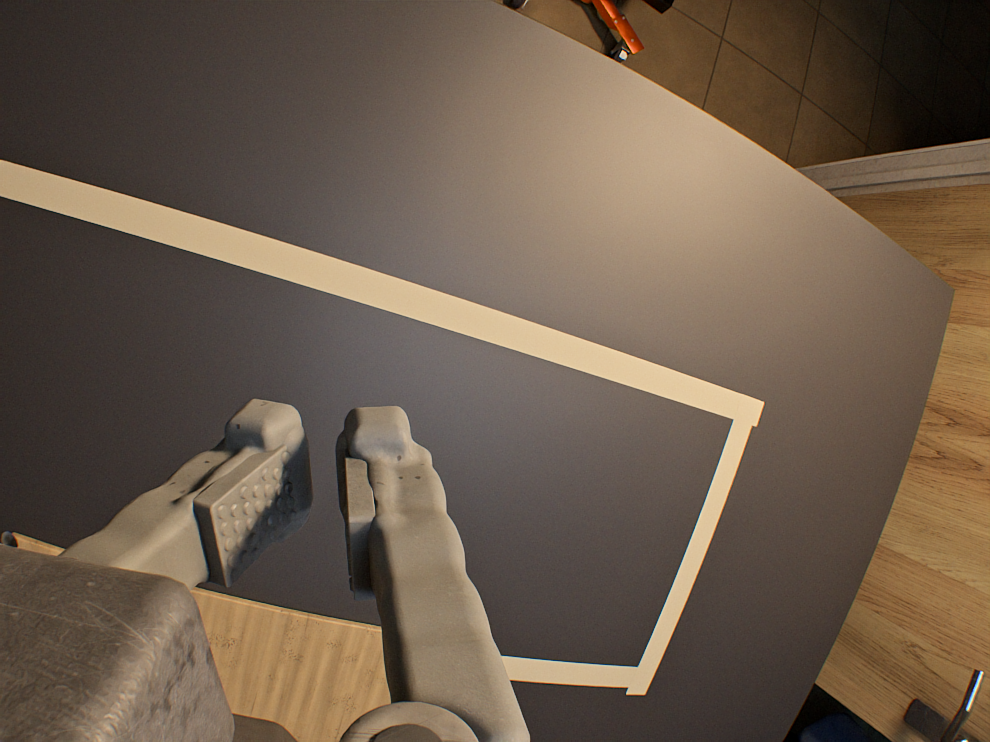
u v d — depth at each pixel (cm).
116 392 45.0
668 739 69.4
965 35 180.7
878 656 81.5
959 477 80.6
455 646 8.4
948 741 61.3
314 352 49.7
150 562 10.1
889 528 89.7
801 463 68.2
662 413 60.7
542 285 54.8
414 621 8.9
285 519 13.9
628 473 60.6
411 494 12.4
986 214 88.4
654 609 64.6
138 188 43.2
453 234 51.7
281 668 51.6
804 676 76.1
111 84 41.0
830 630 76.0
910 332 71.7
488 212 52.3
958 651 69.7
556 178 53.7
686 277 59.3
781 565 70.0
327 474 51.5
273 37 44.5
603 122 54.2
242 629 50.0
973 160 97.0
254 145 45.6
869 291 68.0
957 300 90.6
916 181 110.6
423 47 48.3
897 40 169.1
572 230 54.9
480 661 8.2
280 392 49.3
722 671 70.1
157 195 43.8
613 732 66.2
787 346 64.7
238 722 49.7
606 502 60.3
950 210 96.5
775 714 75.7
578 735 64.6
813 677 76.9
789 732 101.3
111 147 42.0
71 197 41.5
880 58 167.3
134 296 44.5
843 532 73.0
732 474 64.9
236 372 47.9
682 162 57.3
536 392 56.2
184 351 46.4
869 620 86.1
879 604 85.6
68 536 45.1
